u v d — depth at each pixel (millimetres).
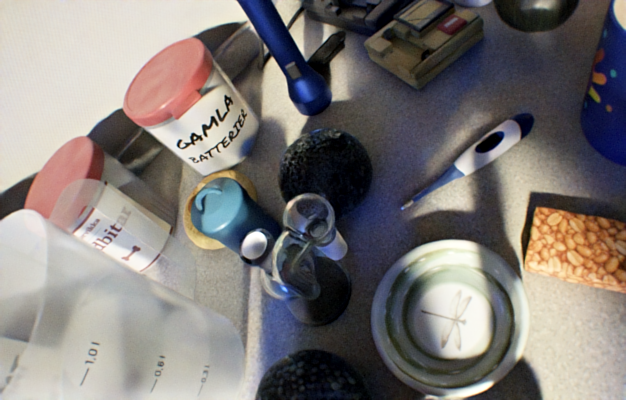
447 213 270
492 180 267
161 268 357
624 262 193
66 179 289
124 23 350
